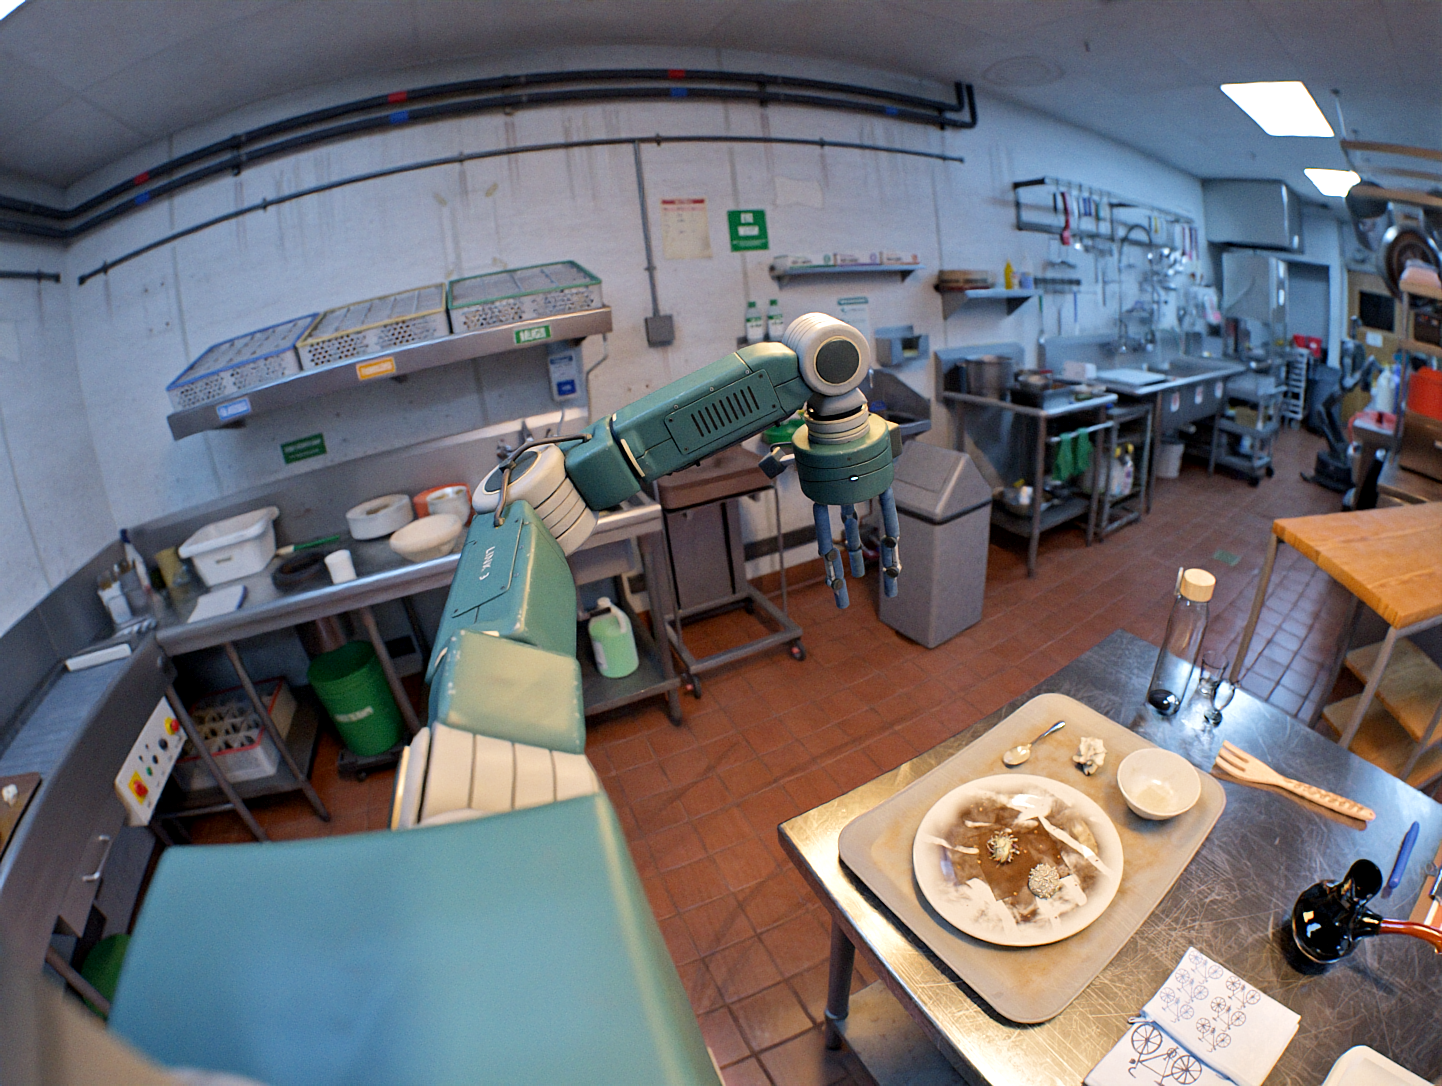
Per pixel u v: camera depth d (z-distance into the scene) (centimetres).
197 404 141.9
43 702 85.9
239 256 163.1
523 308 171.6
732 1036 101.7
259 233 164.2
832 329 50.0
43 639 99.4
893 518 60.6
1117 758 66.0
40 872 41.3
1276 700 158.0
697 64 212.6
